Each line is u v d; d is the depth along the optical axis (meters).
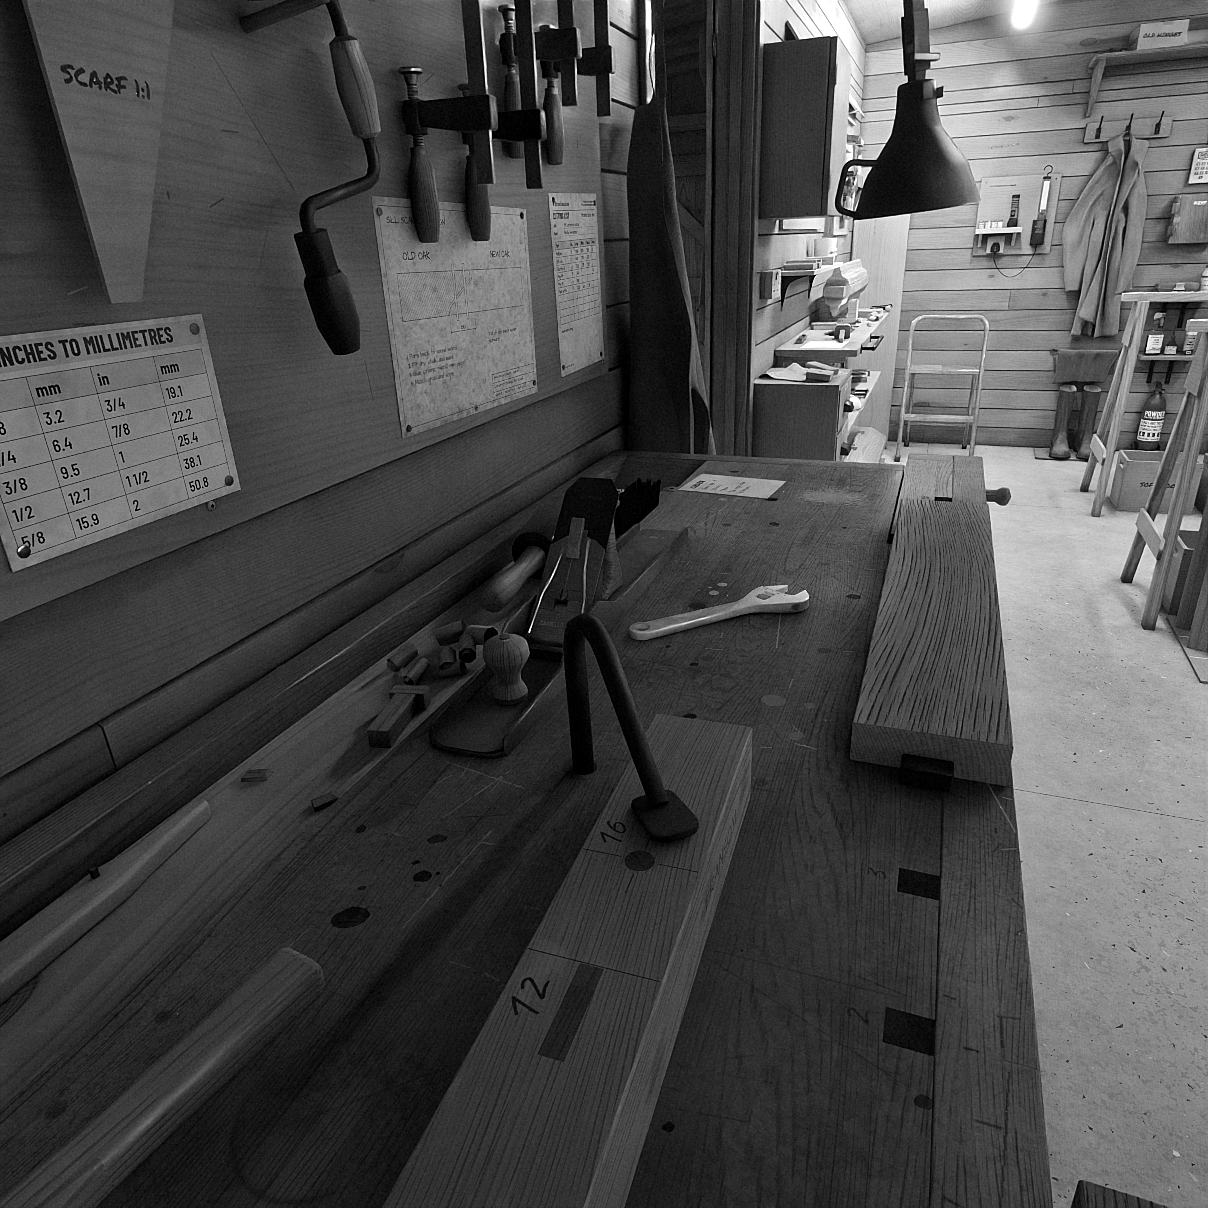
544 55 1.041
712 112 2.430
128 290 0.582
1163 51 3.930
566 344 1.349
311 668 0.808
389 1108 0.390
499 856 0.548
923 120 1.008
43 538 0.582
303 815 0.658
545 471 1.375
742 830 0.563
